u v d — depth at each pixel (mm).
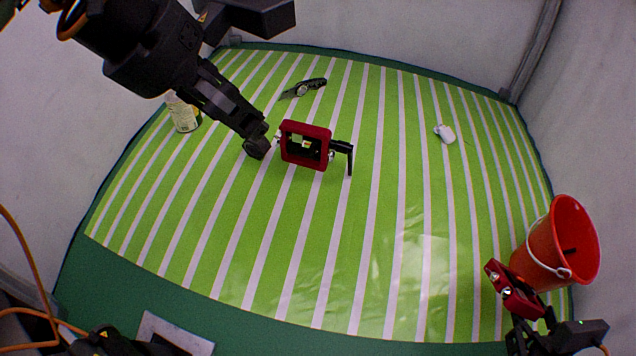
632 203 214
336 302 382
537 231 339
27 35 148
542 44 543
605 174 322
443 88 764
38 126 256
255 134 243
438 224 470
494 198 512
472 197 511
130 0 93
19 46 139
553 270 263
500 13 564
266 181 510
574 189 439
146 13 109
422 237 453
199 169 520
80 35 83
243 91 686
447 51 759
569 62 430
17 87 172
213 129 592
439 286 397
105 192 471
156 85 146
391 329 356
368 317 368
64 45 258
